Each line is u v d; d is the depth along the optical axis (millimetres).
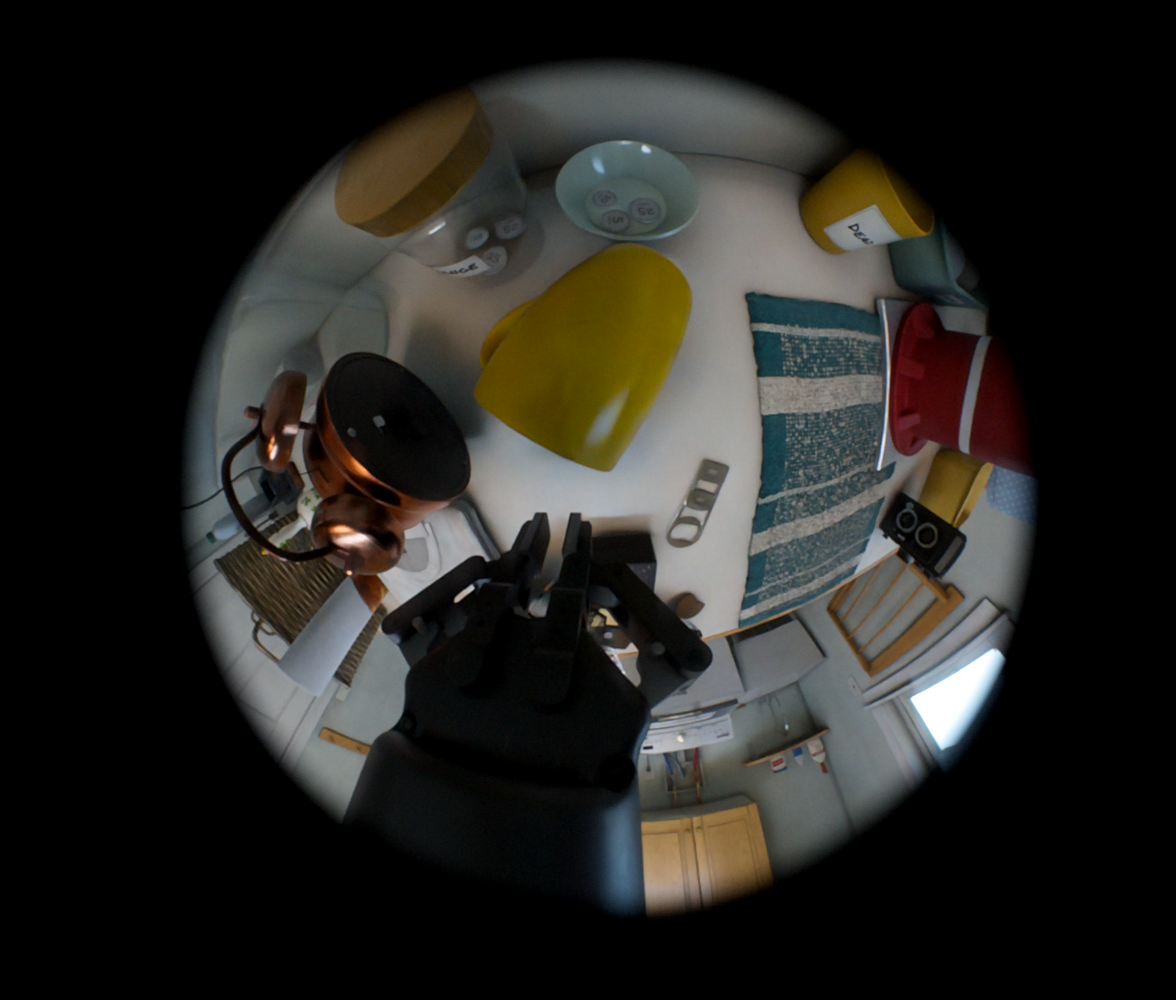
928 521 143
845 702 551
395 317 119
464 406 163
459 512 181
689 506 205
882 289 90
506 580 88
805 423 166
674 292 80
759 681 875
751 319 131
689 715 743
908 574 393
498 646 62
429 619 70
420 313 122
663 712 793
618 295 72
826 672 779
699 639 65
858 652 556
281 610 113
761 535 219
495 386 81
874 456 177
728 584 265
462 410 164
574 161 59
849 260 86
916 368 95
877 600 534
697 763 824
